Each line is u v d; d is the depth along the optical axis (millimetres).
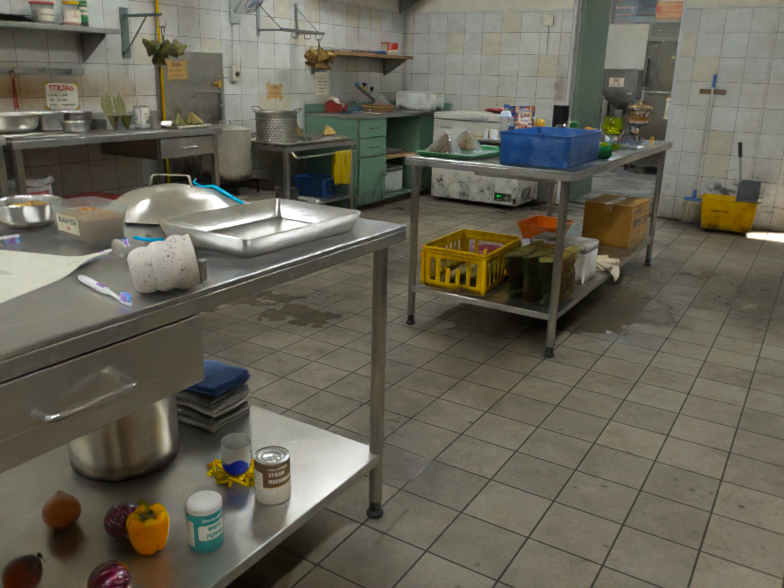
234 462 1663
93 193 4284
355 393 2639
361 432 2352
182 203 1658
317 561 1722
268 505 1603
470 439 2326
